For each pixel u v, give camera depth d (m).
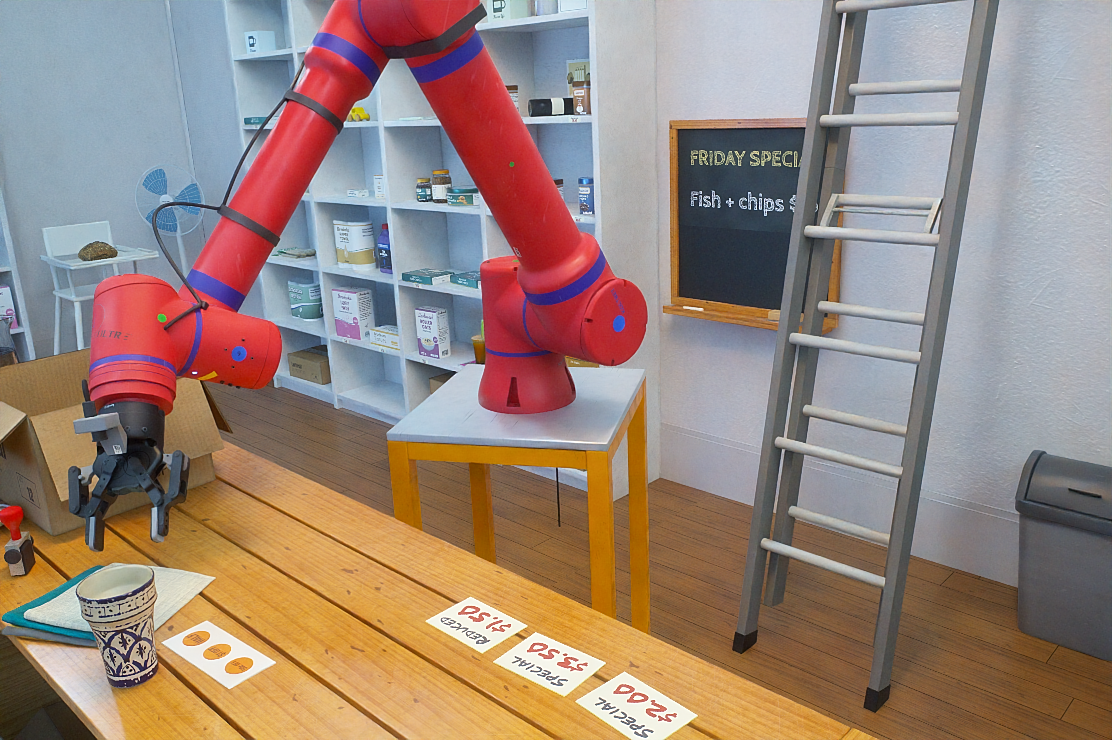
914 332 2.809
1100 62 2.311
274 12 4.720
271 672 1.045
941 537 2.894
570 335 1.614
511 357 1.783
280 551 1.331
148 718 0.975
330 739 0.930
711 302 3.277
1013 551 2.745
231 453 1.722
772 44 2.914
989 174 2.554
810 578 2.865
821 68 2.310
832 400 3.059
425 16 1.279
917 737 2.150
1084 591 2.383
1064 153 2.413
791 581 2.853
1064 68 2.368
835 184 2.384
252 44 4.514
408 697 0.990
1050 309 2.525
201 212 5.935
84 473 1.102
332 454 4.070
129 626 1.006
